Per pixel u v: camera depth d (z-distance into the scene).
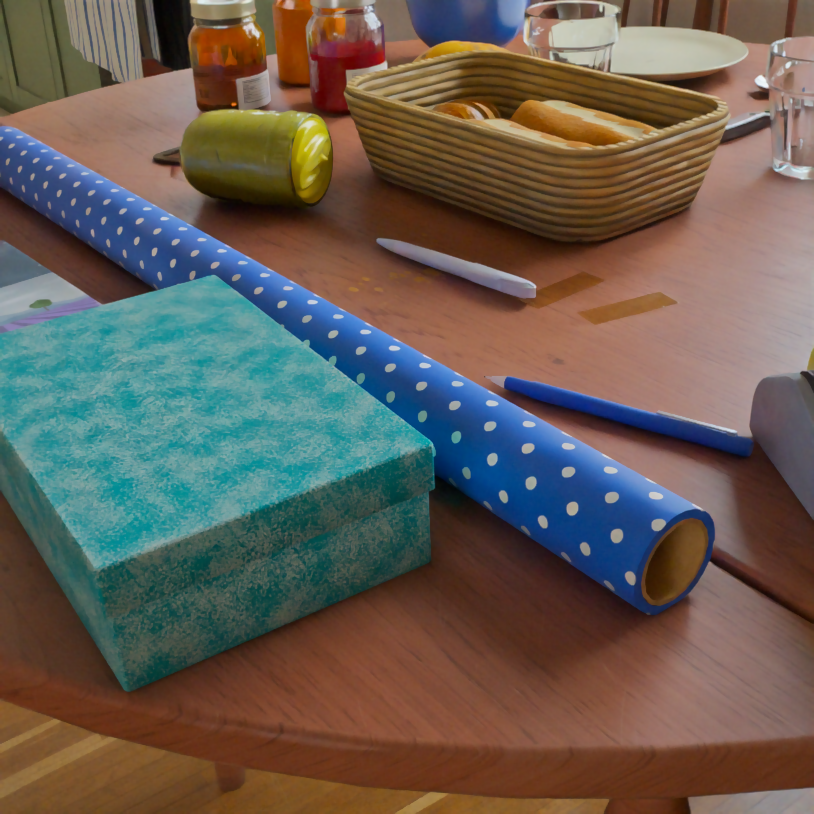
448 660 0.446
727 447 0.558
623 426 0.587
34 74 3.484
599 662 0.441
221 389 0.514
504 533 0.514
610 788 0.410
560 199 0.770
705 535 0.463
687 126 0.783
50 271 0.729
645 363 0.644
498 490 0.497
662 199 0.808
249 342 0.552
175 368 0.533
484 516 0.525
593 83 0.914
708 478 0.544
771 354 0.649
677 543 0.476
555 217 0.782
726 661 0.439
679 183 0.812
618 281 0.741
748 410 0.597
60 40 3.229
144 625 0.430
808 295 0.714
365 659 0.449
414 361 0.561
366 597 0.481
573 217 0.777
